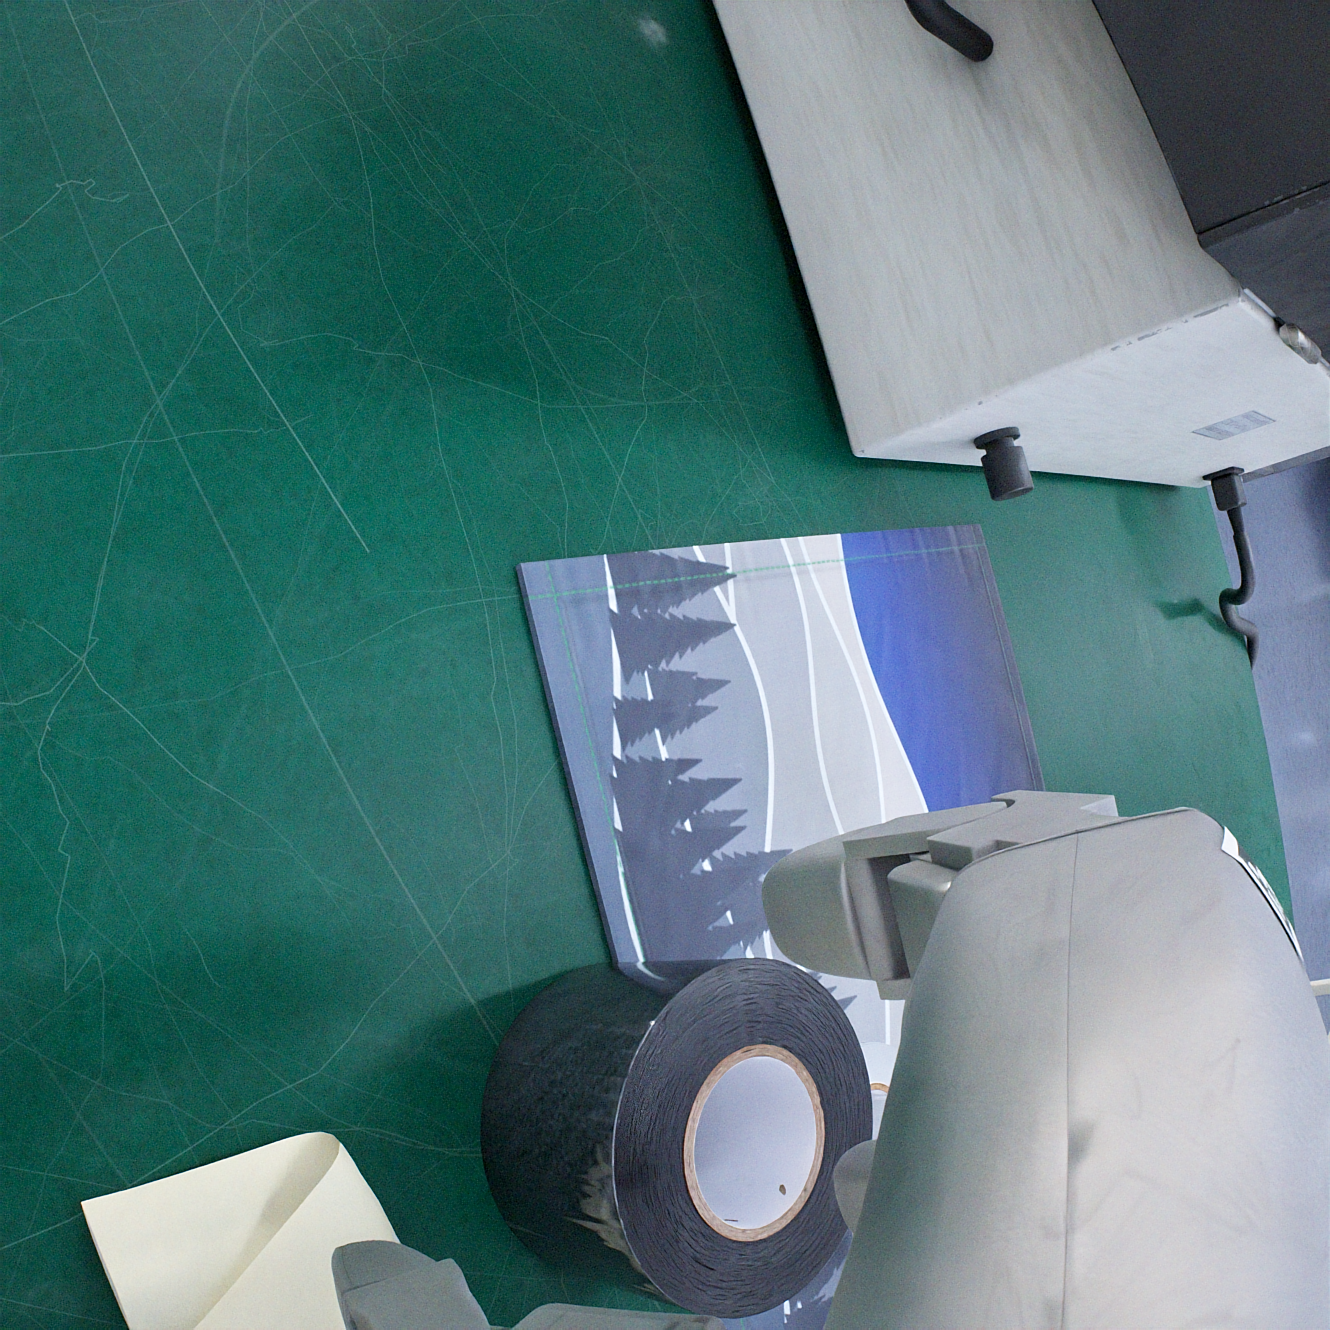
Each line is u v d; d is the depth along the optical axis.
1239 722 0.698
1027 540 0.495
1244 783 0.683
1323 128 0.199
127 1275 0.166
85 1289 0.166
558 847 0.272
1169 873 0.085
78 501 0.203
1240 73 0.210
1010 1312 0.053
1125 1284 0.051
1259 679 3.579
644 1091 0.210
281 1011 0.212
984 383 0.342
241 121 0.245
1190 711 0.620
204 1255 0.178
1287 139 0.206
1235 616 0.693
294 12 0.262
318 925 0.223
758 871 0.317
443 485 0.271
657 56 0.378
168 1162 0.186
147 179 0.224
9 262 0.197
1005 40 0.313
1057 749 0.474
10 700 0.185
